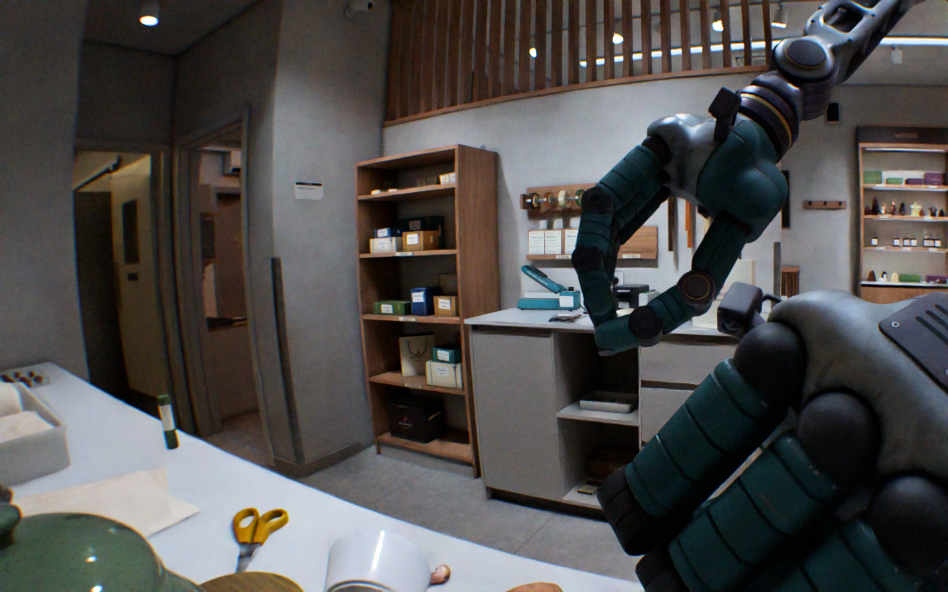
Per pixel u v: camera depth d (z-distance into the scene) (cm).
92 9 177.9
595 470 255.5
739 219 47.6
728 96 40.1
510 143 279.6
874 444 14.4
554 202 271.1
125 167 293.6
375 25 291.4
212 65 253.5
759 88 50.1
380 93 305.2
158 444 73.5
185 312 290.3
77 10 124.1
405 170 305.5
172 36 240.9
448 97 293.2
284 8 224.9
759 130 48.4
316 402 271.4
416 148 302.7
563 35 396.9
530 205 267.8
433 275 293.4
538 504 245.2
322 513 58.6
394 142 308.4
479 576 48.8
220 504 56.8
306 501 61.2
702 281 46.1
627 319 46.2
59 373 115.8
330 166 274.0
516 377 232.0
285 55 232.1
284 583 30.3
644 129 253.3
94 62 214.3
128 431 77.4
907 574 12.1
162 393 303.6
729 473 18.5
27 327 123.2
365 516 59.1
